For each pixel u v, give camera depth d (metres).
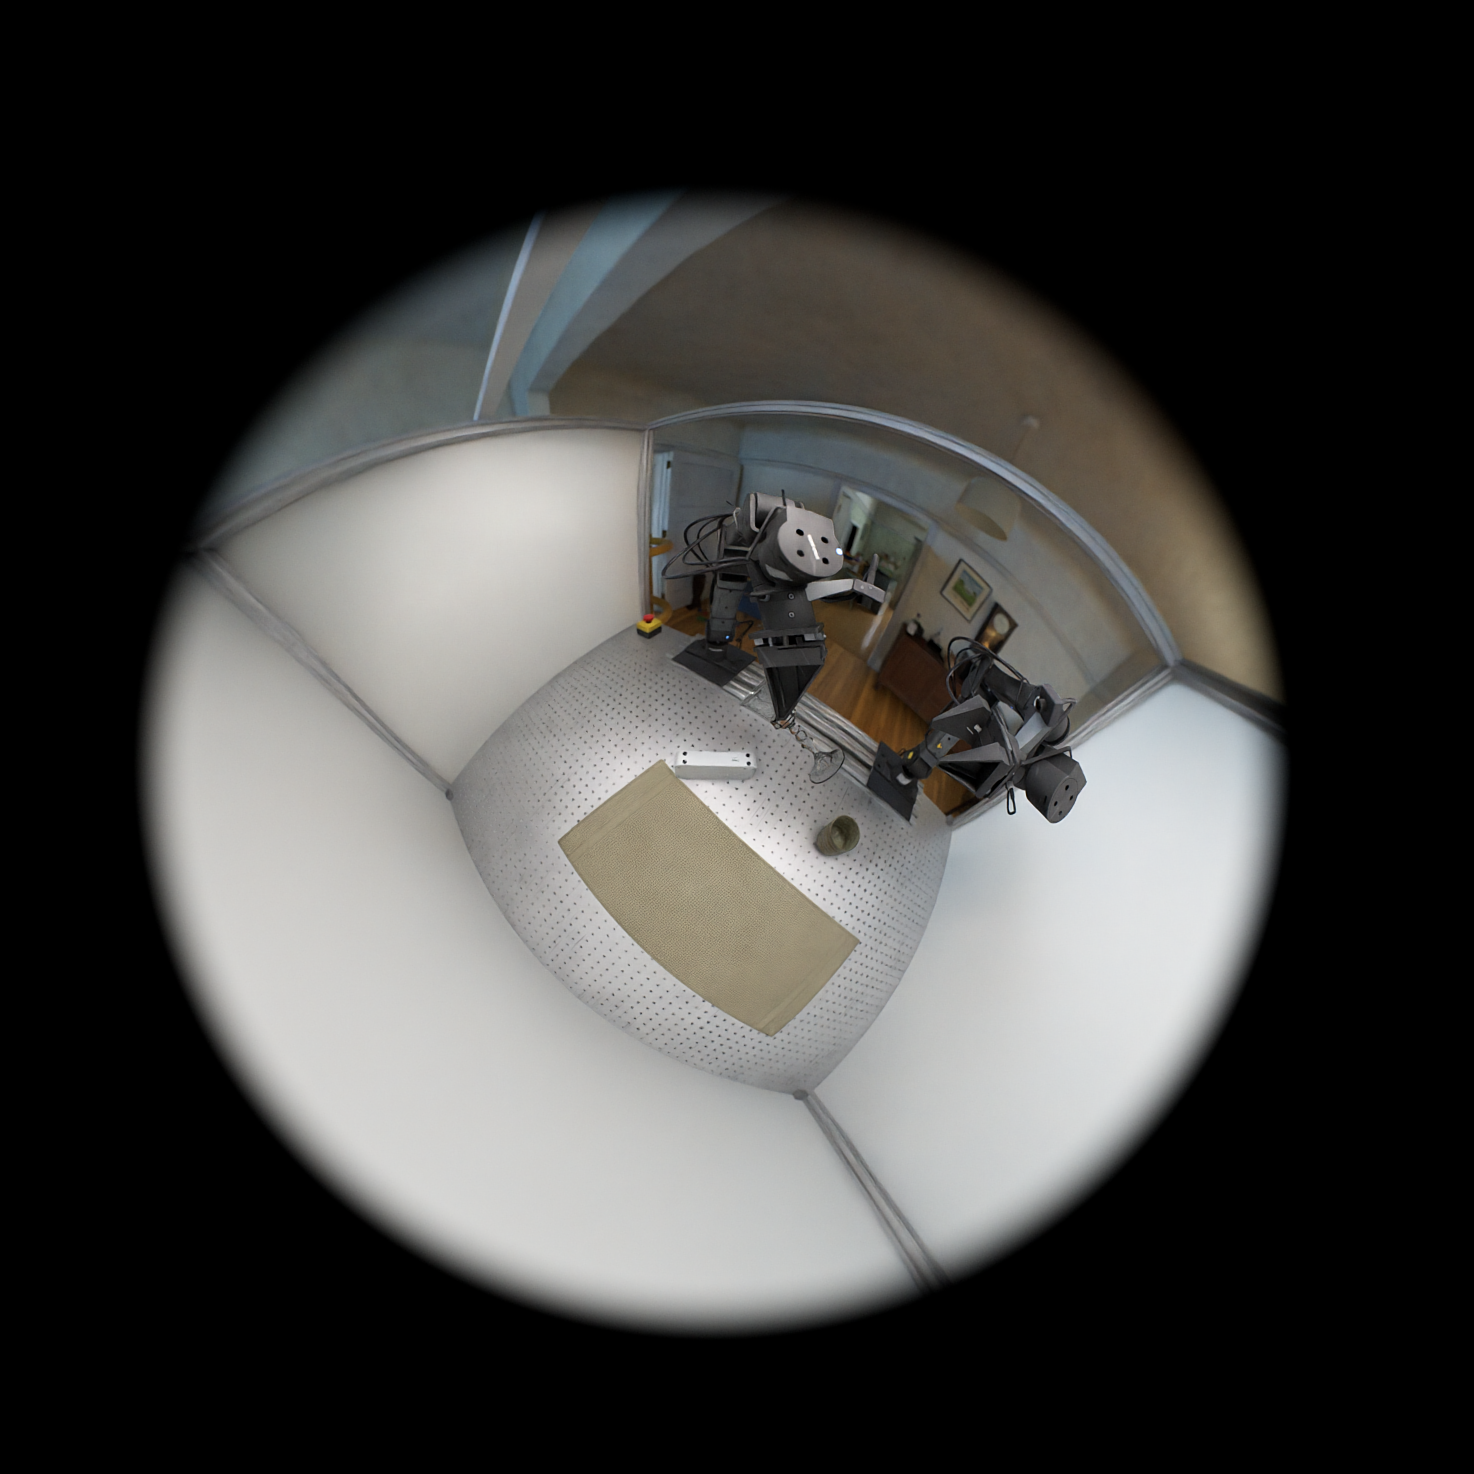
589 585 0.624
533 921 0.392
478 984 0.124
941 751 0.421
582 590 0.616
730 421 0.611
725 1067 0.234
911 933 0.422
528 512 0.245
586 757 0.620
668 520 1.514
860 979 0.370
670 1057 0.246
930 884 0.497
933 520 0.679
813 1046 0.261
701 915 0.464
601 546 0.533
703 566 2.334
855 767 0.638
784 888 0.504
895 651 1.783
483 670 0.474
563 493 0.268
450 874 0.276
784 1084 0.182
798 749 0.688
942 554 0.889
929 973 0.268
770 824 0.580
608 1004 0.319
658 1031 0.294
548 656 0.682
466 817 0.475
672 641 0.877
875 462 0.549
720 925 0.456
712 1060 0.249
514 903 0.401
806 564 0.145
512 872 0.441
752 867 0.525
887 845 0.564
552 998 0.245
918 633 1.601
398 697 0.214
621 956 0.396
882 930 0.441
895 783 0.592
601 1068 0.127
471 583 0.267
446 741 0.440
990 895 0.247
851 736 0.697
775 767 0.654
